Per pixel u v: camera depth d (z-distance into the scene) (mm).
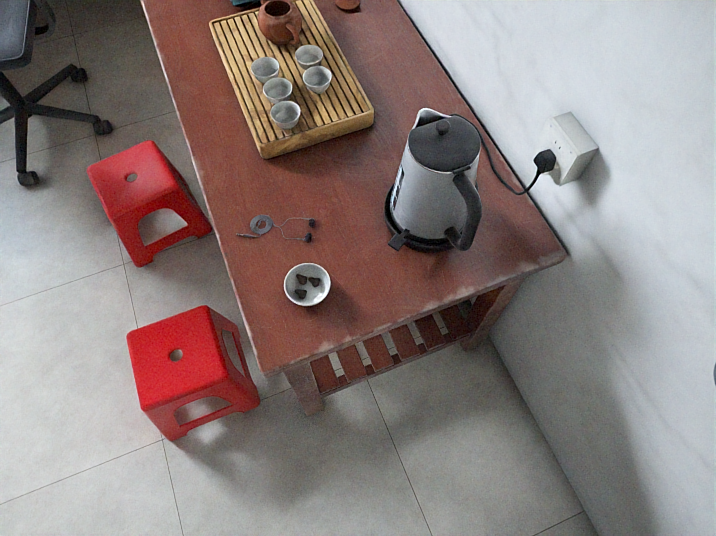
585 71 768
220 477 1363
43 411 1446
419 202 864
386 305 917
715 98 586
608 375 997
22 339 1544
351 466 1373
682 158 658
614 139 760
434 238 939
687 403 810
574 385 1141
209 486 1353
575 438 1228
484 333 1403
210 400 1456
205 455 1389
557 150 831
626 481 1072
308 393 1214
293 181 1043
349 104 1093
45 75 2049
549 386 1264
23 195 1784
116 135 1904
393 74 1178
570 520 1310
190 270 1645
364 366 1355
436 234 927
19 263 1662
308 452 1390
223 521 1315
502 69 976
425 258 960
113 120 1938
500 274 943
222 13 1280
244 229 992
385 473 1364
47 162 1849
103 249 1683
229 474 1367
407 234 939
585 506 1309
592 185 844
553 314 1119
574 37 765
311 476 1363
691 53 595
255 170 1057
